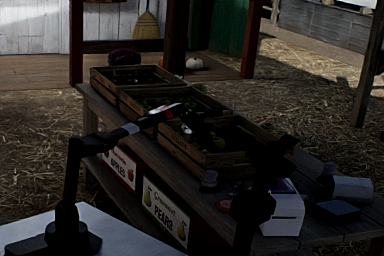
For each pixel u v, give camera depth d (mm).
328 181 2190
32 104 5008
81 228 2040
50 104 5031
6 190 3495
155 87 3069
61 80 5716
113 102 3060
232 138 2684
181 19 3742
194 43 7160
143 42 6949
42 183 3605
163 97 3049
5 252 1955
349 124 4897
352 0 7623
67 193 1977
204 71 6301
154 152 2513
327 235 1927
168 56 3840
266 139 2488
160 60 6079
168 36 3802
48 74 5894
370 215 2072
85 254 2008
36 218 2237
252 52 5999
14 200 3383
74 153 1912
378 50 4579
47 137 4318
